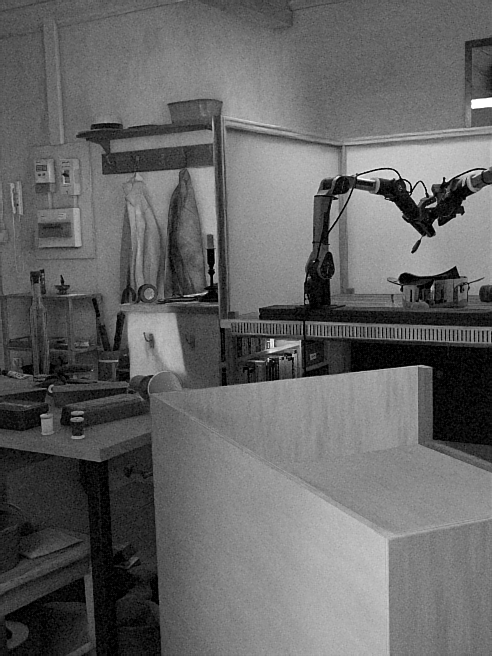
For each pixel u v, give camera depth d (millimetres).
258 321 2868
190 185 4879
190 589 1433
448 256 3621
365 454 1744
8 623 2503
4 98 5657
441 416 3836
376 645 851
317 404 1709
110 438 1810
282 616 1070
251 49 4639
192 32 4824
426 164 3620
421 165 3631
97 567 1815
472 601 860
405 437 1799
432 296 3011
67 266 5544
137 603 2159
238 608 1219
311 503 966
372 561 845
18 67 5557
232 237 3012
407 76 4202
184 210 4816
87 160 5325
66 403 2147
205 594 1358
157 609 2129
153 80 5006
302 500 988
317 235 2796
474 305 3151
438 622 847
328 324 2719
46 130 5496
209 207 4909
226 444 1214
